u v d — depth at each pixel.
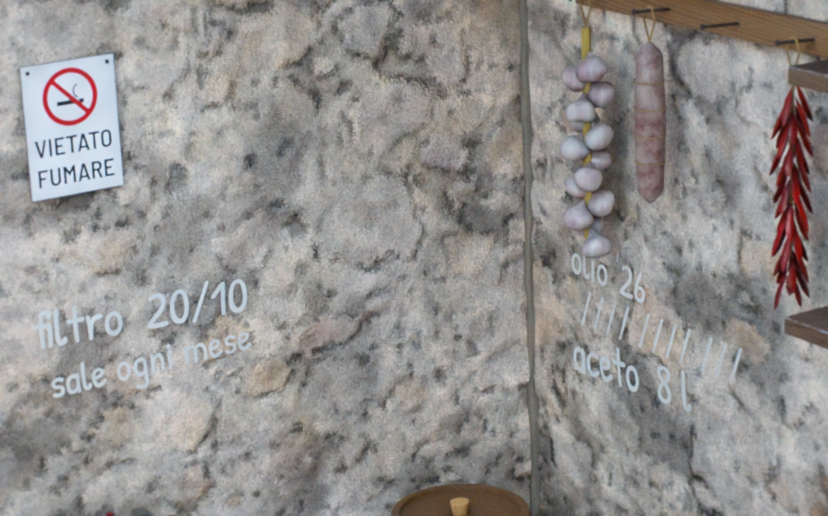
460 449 3.958
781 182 3.164
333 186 3.666
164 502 3.629
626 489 3.819
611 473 3.854
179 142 3.488
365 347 3.787
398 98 3.698
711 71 3.378
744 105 3.327
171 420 3.603
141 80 3.423
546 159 3.835
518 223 3.906
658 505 3.744
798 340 3.332
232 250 3.586
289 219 3.642
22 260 3.389
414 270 3.802
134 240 3.482
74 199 3.417
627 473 3.804
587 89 3.549
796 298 3.191
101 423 3.530
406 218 3.756
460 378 3.917
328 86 3.620
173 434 3.614
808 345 3.315
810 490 3.376
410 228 3.768
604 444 3.848
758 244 3.363
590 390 3.847
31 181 3.346
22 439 3.459
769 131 3.293
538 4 3.761
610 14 3.581
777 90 3.260
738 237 3.409
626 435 3.779
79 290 3.455
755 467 3.483
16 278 3.394
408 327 3.827
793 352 3.352
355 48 3.622
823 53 3.102
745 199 3.374
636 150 3.431
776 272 3.194
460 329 3.886
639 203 3.611
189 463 3.642
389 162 3.725
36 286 3.414
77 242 3.431
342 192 3.677
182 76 3.462
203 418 3.631
